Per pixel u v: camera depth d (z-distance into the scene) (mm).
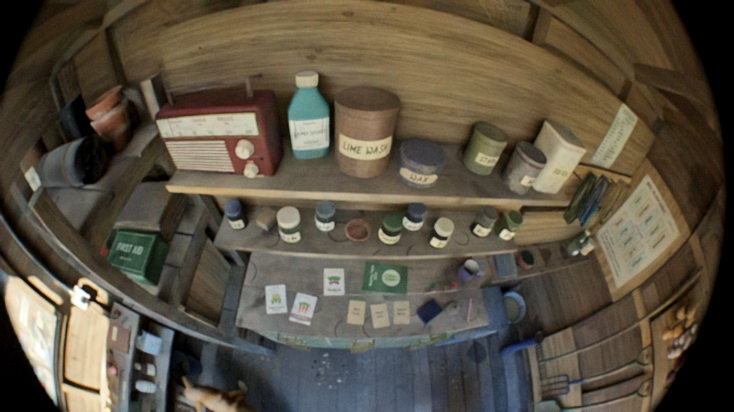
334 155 515
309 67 439
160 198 584
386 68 443
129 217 513
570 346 874
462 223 766
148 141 406
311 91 400
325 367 1374
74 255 169
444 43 393
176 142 378
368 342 1030
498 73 428
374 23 371
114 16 222
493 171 521
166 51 354
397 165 480
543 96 451
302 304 850
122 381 398
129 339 587
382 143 418
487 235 733
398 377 1339
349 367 1390
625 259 638
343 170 474
